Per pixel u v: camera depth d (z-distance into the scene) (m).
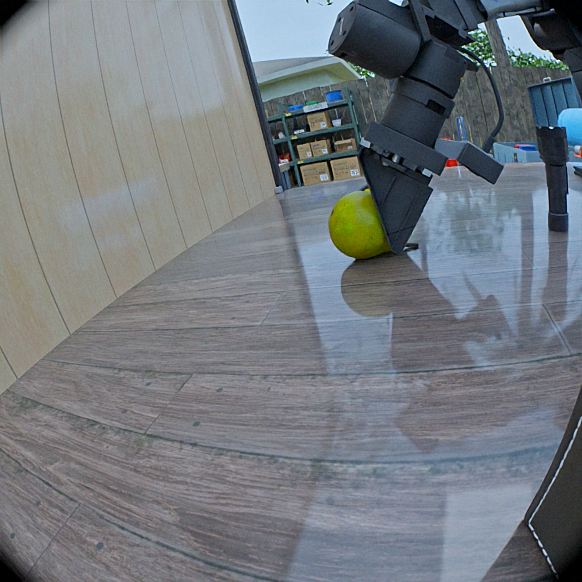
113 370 0.267
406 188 0.300
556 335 0.170
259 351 0.247
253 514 0.126
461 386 0.164
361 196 0.328
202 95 0.675
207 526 0.123
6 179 0.282
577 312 0.180
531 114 3.879
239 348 0.257
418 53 0.242
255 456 0.158
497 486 0.105
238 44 0.846
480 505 0.100
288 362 0.227
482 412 0.143
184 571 0.101
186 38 0.607
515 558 0.073
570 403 0.123
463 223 0.398
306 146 4.811
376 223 0.320
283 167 1.326
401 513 0.110
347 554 0.100
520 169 0.688
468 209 0.450
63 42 0.320
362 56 0.235
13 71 0.257
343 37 0.223
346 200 0.333
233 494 0.138
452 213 0.447
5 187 0.282
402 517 0.108
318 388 0.196
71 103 0.361
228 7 0.788
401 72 0.243
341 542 0.105
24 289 0.312
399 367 0.194
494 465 0.114
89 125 0.398
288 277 0.365
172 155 0.583
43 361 0.317
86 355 0.306
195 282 0.426
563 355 0.153
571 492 0.059
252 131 0.905
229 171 0.777
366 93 4.680
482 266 0.281
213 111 0.718
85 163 0.399
